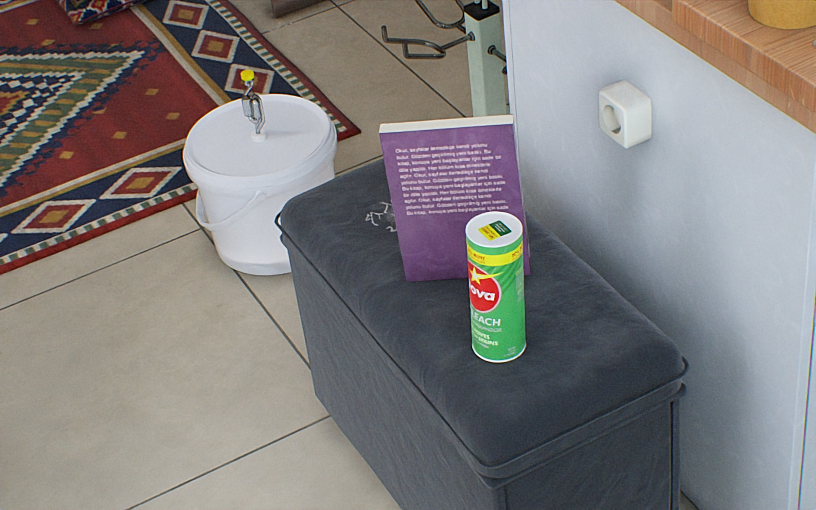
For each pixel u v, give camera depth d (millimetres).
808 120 1588
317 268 2098
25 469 2431
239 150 2686
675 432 1932
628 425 1876
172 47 3434
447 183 1877
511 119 1820
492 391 1807
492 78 2884
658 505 1997
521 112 2240
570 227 2238
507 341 1822
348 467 2356
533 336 1873
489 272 1756
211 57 3380
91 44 3485
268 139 2703
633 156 1988
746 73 1656
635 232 2062
